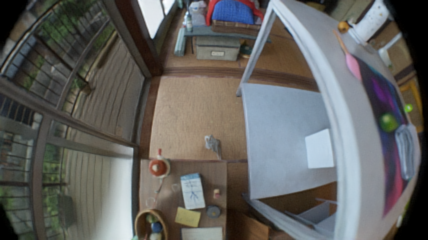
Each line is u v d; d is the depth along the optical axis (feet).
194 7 3.522
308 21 0.866
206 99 3.910
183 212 1.954
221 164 2.246
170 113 3.769
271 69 4.349
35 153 0.674
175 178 2.166
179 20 5.378
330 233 1.220
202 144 3.506
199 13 3.401
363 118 0.526
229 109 3.817
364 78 0.662
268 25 1.591
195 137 3.562
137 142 3.492
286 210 2.914
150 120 3.700
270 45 4.824
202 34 3.443
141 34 2.487
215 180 2.163
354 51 0.811
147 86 4.056
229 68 4.290
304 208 2.889
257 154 2.679
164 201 2.036
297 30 0.924
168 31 5.046
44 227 0.513
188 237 1.812
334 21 1.061
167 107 3.827
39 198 0.598
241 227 2.429
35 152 0.677
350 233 0.335
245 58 4.474
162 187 2.112
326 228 1.392
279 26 5.508
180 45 4.224
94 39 1.562
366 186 0.387
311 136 2.537
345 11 3.552
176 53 4.308
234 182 3.207
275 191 2.428
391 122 0.357
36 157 0.676
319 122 2.917
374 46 2.584
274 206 2.973
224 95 3.957
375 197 0.350
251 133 2.817
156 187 2.108
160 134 3.578
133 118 3.711
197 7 3.518
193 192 1.979
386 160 0.418
